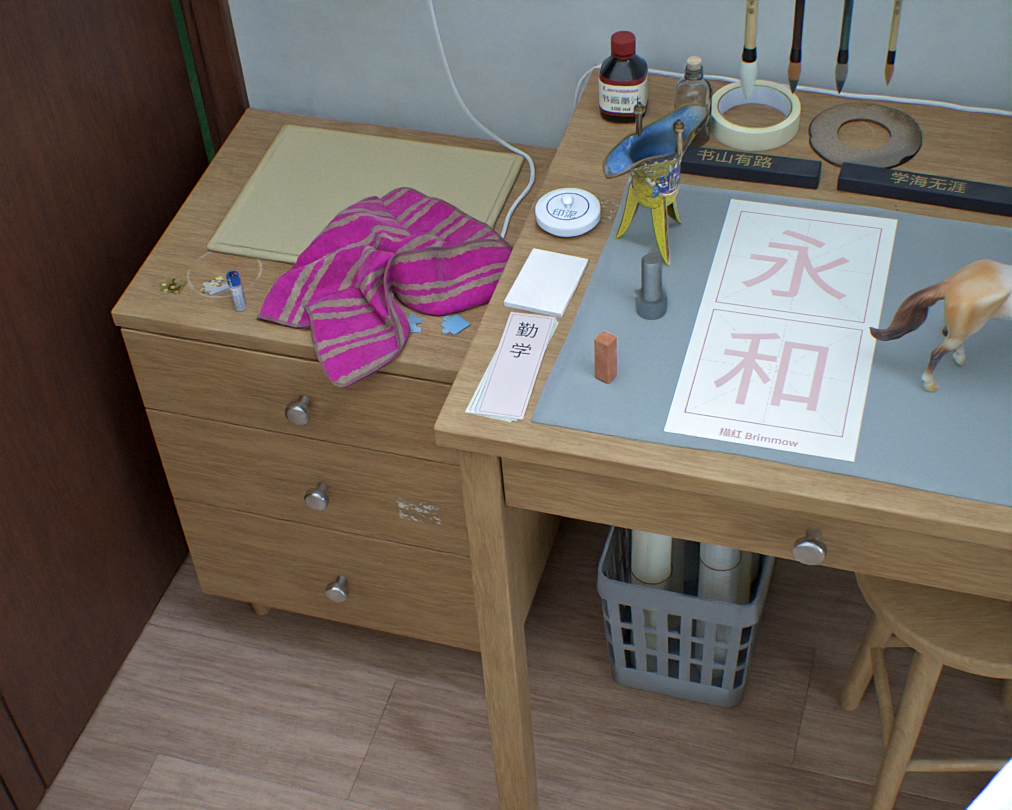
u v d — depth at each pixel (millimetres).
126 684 2245
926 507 1400
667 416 1492
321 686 2221
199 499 2060
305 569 2100
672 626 2237
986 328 1543
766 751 2103
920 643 1681
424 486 1902
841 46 1664
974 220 1655
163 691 2233
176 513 2329
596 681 2195
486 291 1803
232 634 2292
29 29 1760
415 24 1958
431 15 1836
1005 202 1644
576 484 1534
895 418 1471
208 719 2196
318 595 2135
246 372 1851
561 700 2178
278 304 1814
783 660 2198
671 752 2111
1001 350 1521
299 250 1891
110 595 2188
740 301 1592
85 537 2093
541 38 1918
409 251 1783
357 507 1971
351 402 1833
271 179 1988
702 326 1571
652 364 1540
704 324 1573
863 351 1532
